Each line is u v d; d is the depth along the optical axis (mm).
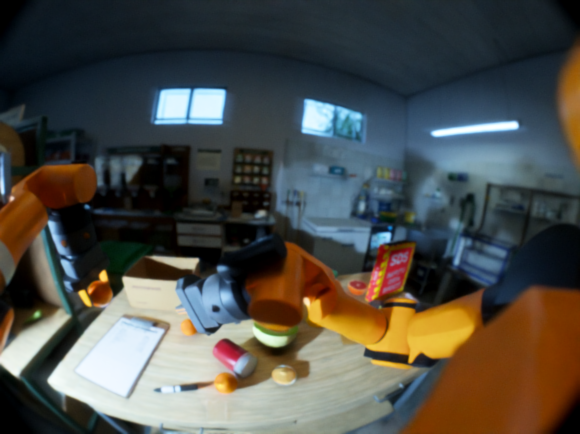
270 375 423
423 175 2760
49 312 322
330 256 2404
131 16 1005
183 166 2318
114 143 1975
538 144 922
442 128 1836
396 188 3251
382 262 772
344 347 546
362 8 1195
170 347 443
